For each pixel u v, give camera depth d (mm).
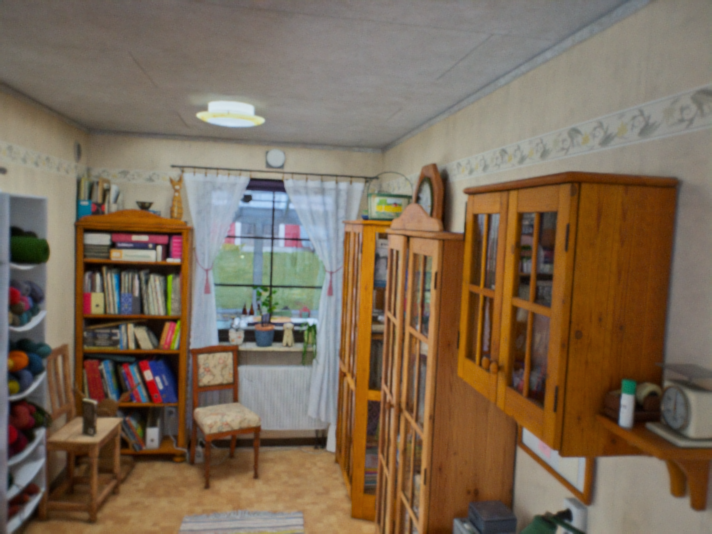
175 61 2291
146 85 2737
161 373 4175
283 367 4541
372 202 3497
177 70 2430
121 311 4125
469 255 1875
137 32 1948
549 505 1849
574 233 1276
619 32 1559
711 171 1223
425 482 2041
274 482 4021
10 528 2142
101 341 4115
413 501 2309
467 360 1866
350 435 4128
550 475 1849
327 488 3966
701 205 1248
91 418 3415
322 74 2391
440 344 2007
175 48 2114
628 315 1313
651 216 1303
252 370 4505
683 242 1298
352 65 2235
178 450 4235
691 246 1273
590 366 1307
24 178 3151
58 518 3424
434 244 2019
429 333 2045
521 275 1681
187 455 4230
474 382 1799
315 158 4541
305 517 3563
